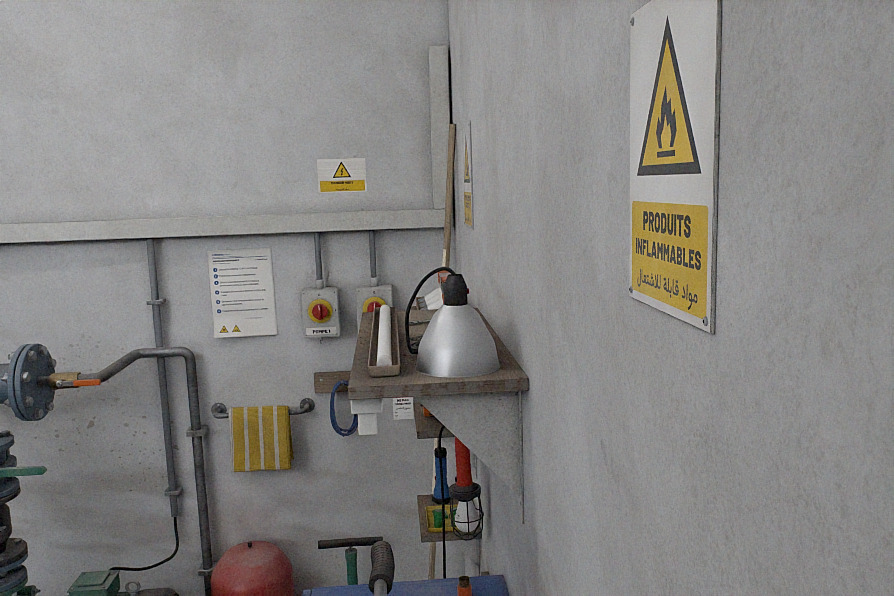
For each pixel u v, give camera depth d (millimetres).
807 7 395
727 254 501
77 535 2638
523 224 1257
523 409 1336
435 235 2581
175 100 2451
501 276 1533
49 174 2455
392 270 2587
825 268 389
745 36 464
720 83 501
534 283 1182
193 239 2520
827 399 392
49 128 2434
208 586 2639
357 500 2699
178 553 2676
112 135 2452
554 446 1084
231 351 2585
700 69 523
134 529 2651
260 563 2472
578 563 967
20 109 2419
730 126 489
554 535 1112
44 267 2496
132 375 2571
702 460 557
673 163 580
